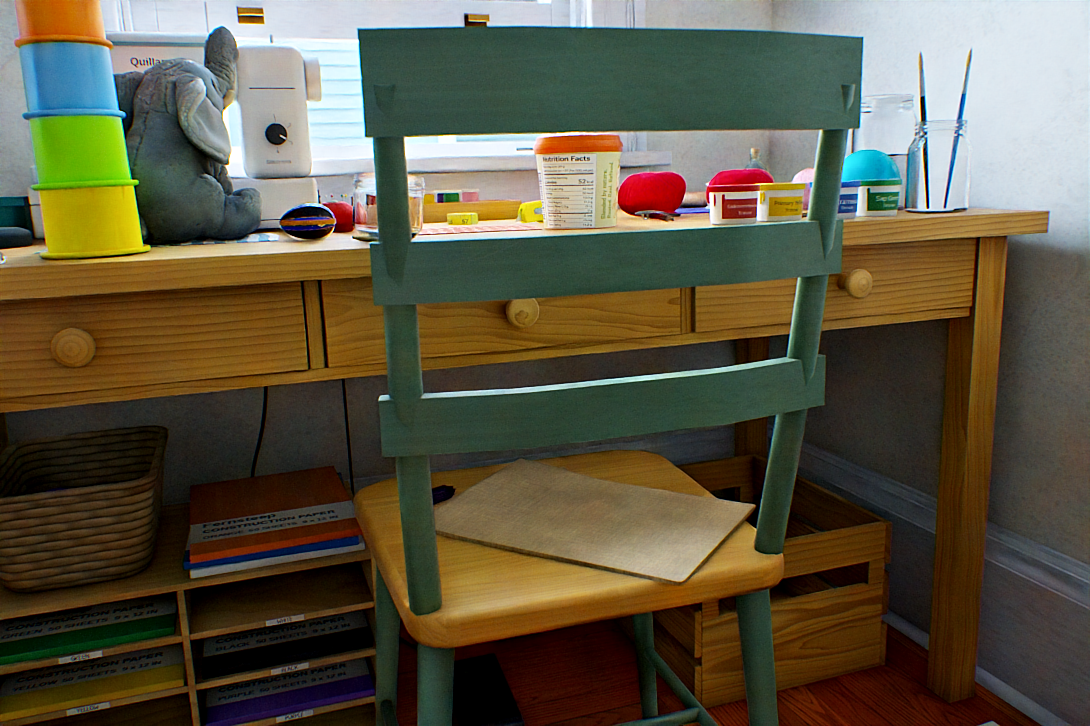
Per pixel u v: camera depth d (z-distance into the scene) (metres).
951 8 1.377
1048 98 1.231
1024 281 1.298
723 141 1.835
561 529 0.910
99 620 1.208
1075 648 1.254
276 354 0.945
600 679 1.463
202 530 1.260
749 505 0.960
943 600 1.358
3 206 1.238
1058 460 1.273
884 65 1.527
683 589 0.803
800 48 0.677
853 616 1.437
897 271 1.193
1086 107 1.178
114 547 1.162
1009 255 1.319
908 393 1.549
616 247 0.672
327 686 1.298
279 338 0.944
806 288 0.760
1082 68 1.178
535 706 1.394
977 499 1.311
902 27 1.478
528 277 0.657
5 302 0.853
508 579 0.810
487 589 0.791
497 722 1.321
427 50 0.600
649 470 1.096
